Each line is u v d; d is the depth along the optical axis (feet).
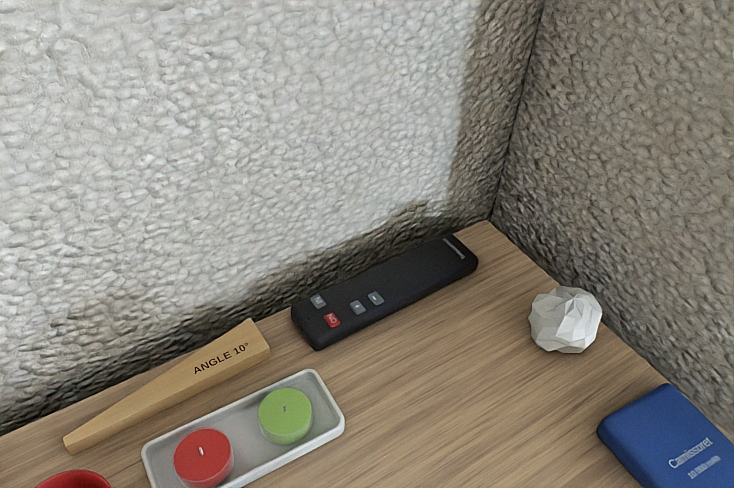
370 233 1.774
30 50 0.958
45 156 1.081
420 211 1.846
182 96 1.157
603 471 1.301
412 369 1.476
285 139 1.367
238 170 1.348
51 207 1.150
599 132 1.549
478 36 1.505
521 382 1.459
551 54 1.592
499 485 1.271
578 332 1.456
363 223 1.725
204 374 1.395
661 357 1.647
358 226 1.721
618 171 1.541
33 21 0.935
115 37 1.018
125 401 1.338
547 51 1.600
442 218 1.940
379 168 1.612
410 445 1.330
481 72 1.597
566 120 1.631
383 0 1.276
